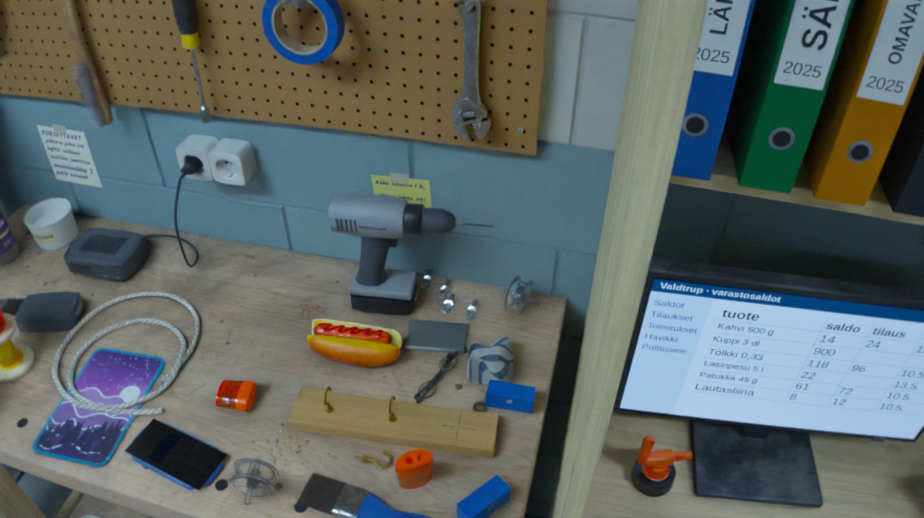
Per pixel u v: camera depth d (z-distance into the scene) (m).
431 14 0.893
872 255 0.986
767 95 0.588
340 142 1.094
